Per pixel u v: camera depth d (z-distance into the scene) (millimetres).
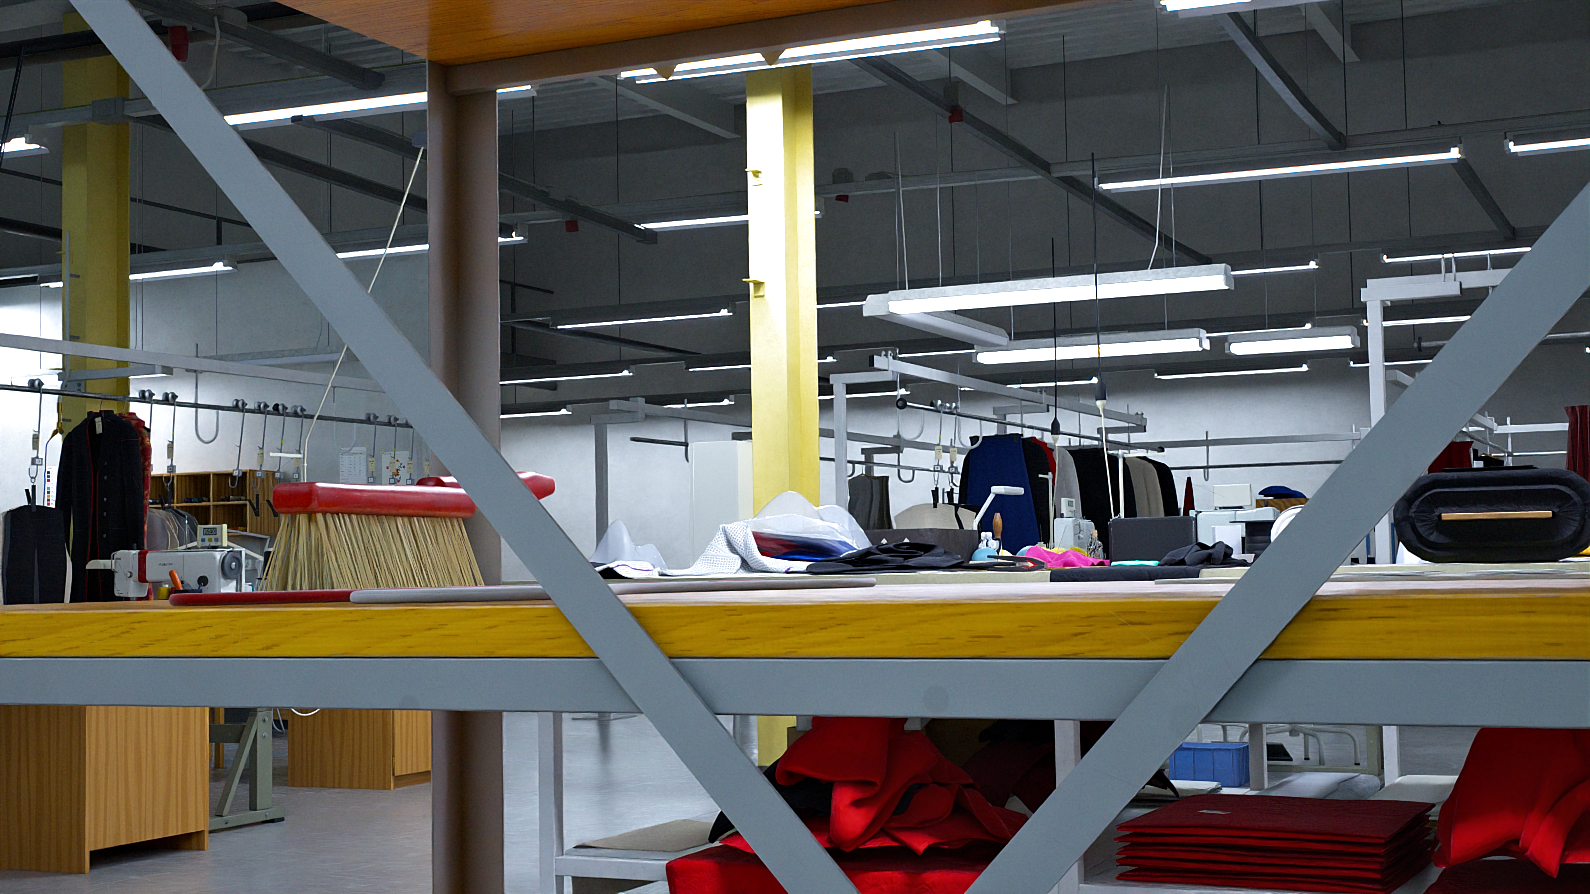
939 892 3928
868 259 23464
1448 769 8670
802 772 4066
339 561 1027
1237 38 7746
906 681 609
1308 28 21333
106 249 9928
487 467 673
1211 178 10022
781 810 620
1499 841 3491
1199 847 3827
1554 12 20351
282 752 10606
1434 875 3865
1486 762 3624
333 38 21138
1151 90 22106
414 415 686
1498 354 536
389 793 8475
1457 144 9435
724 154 24352
